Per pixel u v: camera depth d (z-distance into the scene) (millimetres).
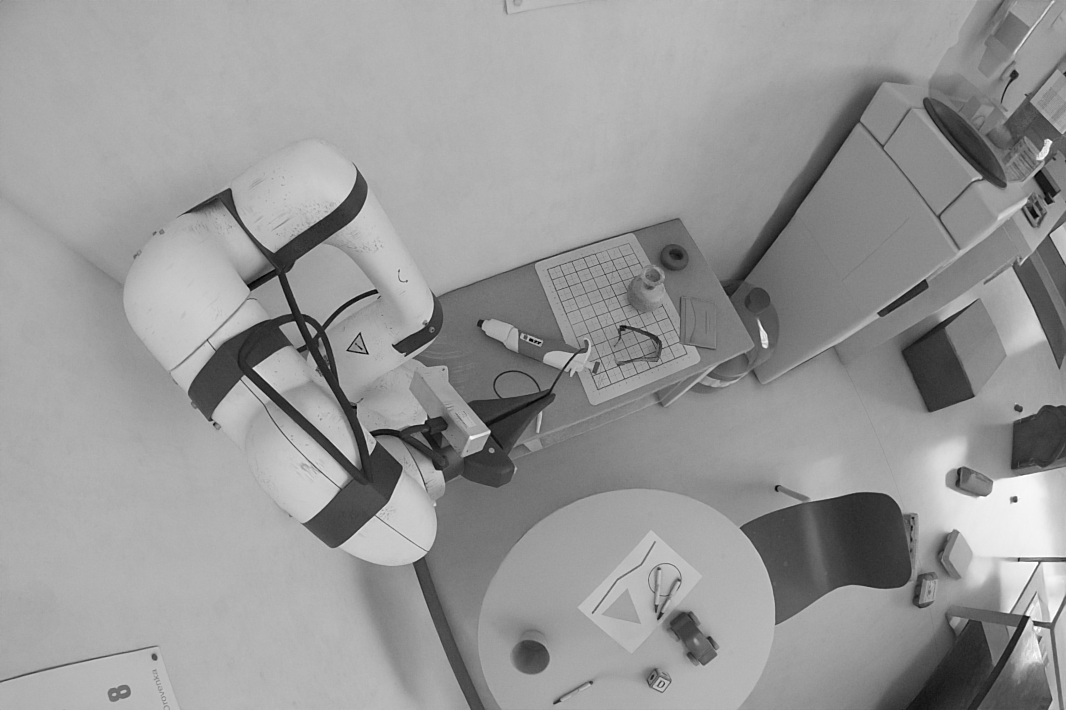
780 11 348
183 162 257
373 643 612
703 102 487
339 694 428
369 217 265
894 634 855
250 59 219
